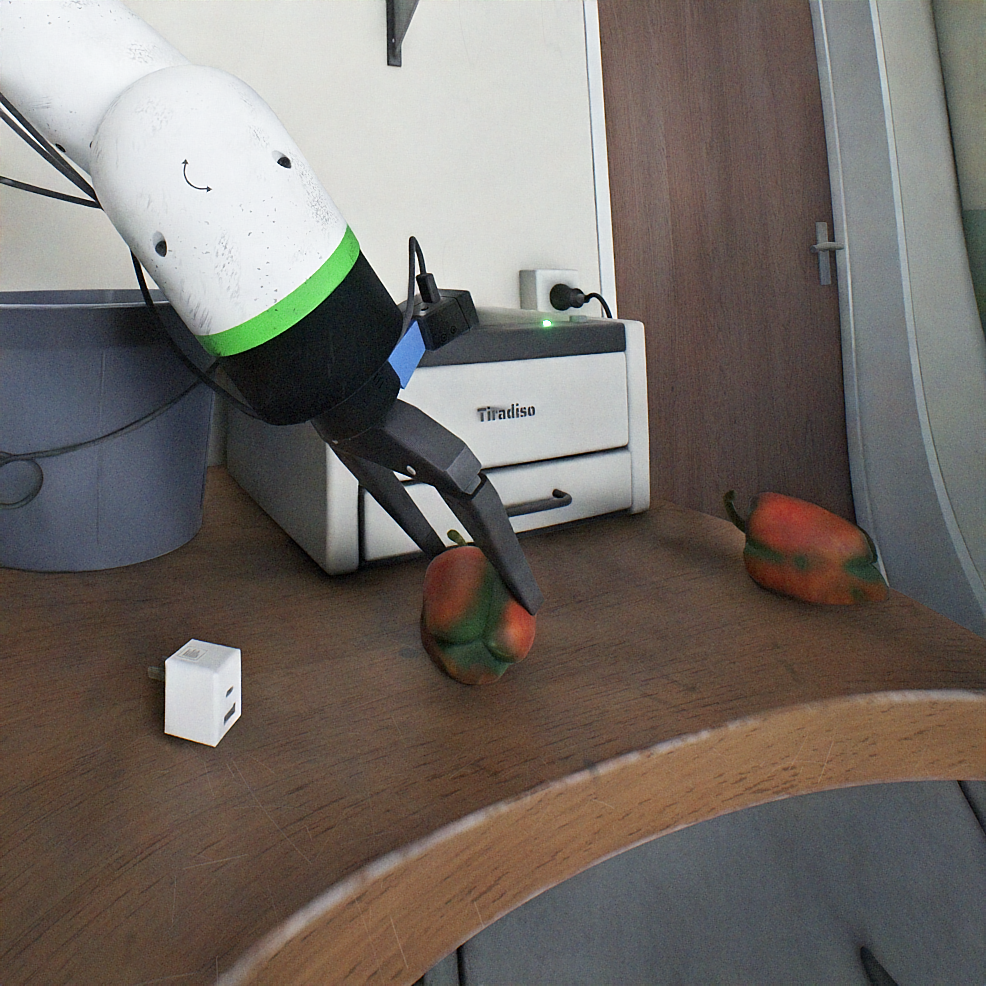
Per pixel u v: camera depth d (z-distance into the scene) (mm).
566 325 735
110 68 460
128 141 345
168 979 293
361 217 1091
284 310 365
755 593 539
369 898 313
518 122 1230
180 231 354
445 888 326
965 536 1527
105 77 458
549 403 708
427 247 1127
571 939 399
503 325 740
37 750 382
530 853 344
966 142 1733
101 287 936
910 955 478
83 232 937
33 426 602
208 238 354
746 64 1710
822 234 1728
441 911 324
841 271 1727
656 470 1431
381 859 318
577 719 397
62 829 341
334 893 309
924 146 1712
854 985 460
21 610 525
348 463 487
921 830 501
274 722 397
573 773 361
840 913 466
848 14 1757
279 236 363
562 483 694
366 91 1127
